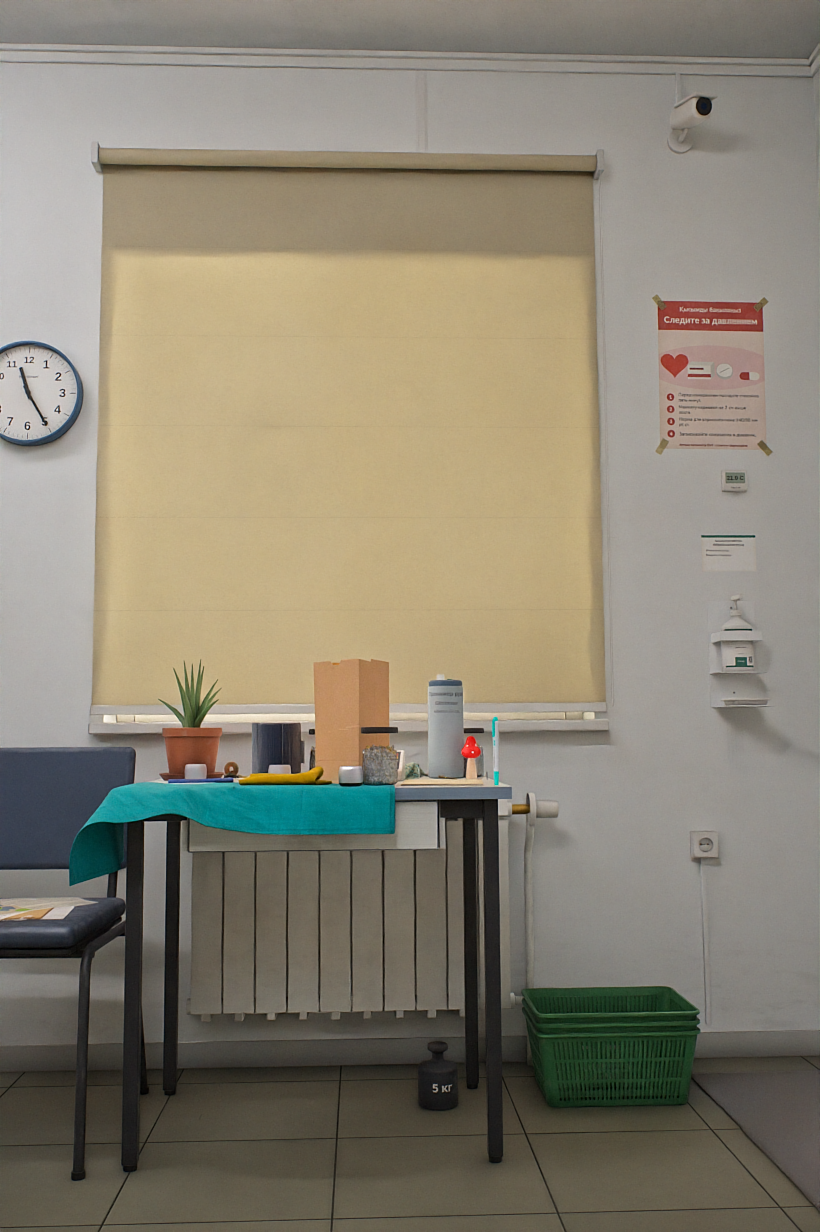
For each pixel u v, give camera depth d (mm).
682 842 3024
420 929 2859
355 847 2288
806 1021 2992
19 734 2976
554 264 3155
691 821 3031
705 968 2983
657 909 3004
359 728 2417
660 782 3037
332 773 2456
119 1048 2902
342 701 2447
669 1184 2143
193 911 2839
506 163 3136
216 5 2985
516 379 3116
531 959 2937
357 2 2976
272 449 3065
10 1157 2304
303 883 2857
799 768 3058
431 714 2725
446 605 3043
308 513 3052
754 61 3231
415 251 3141
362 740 2419
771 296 3187
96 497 3031
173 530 3030
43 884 2941
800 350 3175
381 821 2250
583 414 3114
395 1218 2002
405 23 3066
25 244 3107
